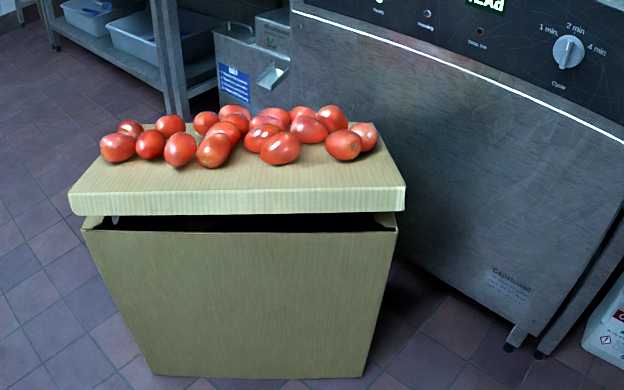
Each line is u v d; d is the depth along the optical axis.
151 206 0.626
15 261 1.217
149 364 0.950
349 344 0.896
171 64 1.526
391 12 0.776
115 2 2.424
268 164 0.705
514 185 0.780
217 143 0.671
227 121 0.731
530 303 0.877
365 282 0.757
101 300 1.139
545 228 0.772
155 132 0.708
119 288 0.757
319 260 0.715
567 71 0.607
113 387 0.949
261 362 0.939
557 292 0.814
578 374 0.980
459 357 1.043
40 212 1.388
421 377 1.004
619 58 0.537
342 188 0.629
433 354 1.052
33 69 2.270
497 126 0.749
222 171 0.682
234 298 0.777
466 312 1.147
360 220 1.051
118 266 0.716
